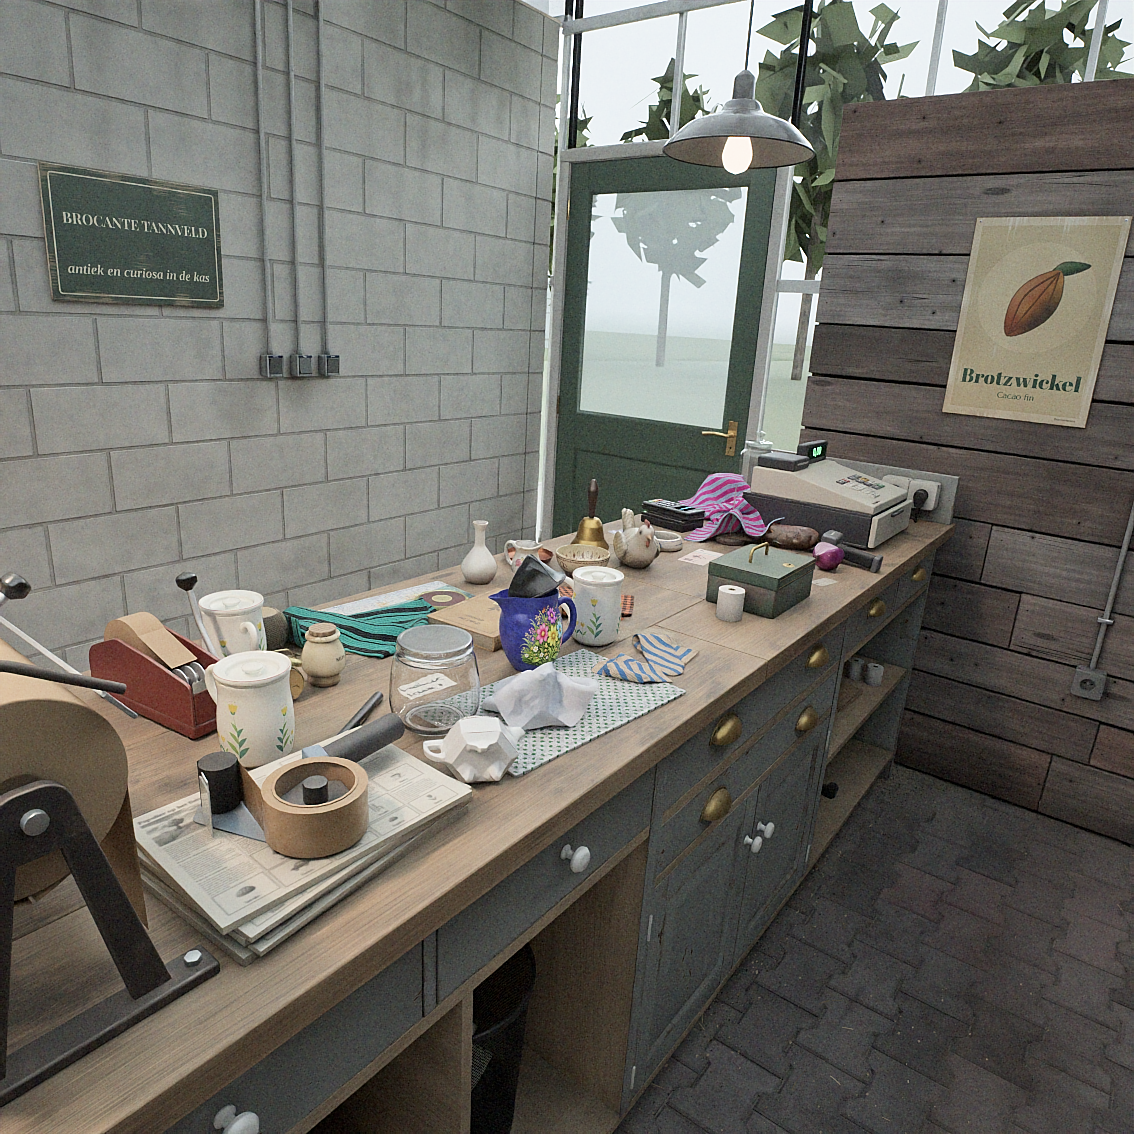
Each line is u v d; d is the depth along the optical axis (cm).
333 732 102.7
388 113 291.6
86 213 219.1
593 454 391.2
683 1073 158.7
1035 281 225.4
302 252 276.8
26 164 206.0
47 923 68.1
